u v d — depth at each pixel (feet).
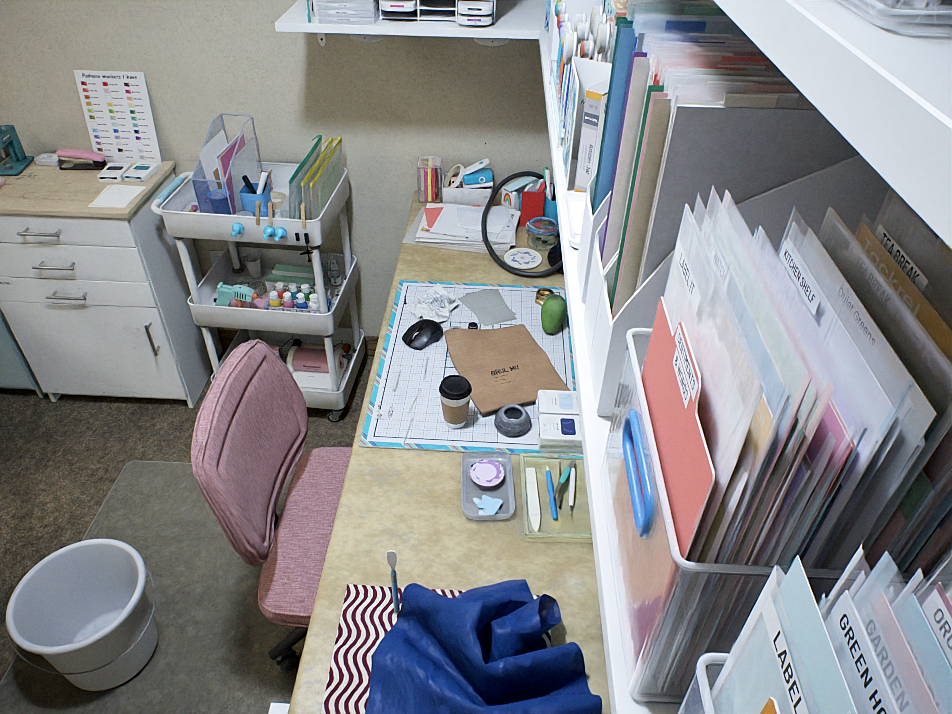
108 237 6.711
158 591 6.358
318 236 6.474
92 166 7.205
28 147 7.441
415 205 7.266
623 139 1.898
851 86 0.574
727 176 1.595
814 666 0.719
